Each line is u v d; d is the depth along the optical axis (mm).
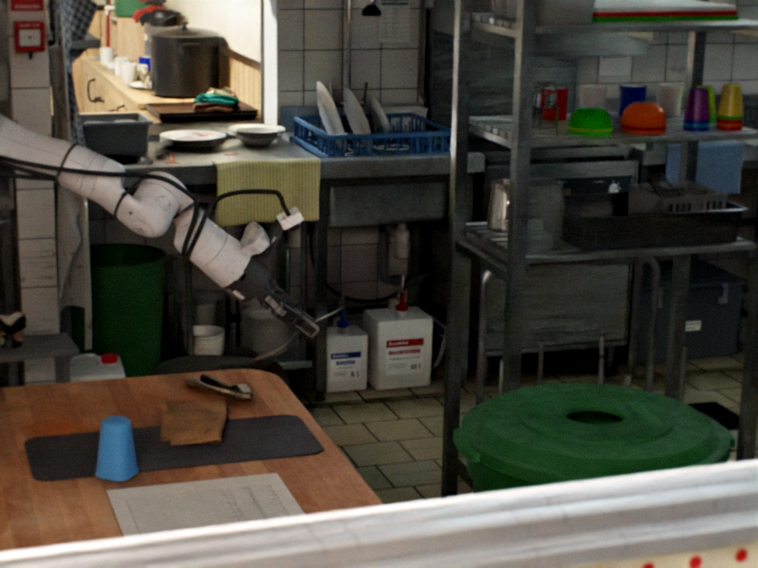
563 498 753
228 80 7281
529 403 3365
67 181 2303
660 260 6709
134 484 2581
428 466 5020
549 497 752
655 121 4136
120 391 3058
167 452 2724
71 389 3065
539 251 4151
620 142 4076
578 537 747
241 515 2457
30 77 4694
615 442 3140
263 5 6150
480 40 5537
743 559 814
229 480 2603
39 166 2233
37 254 4838
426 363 5816
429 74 6092
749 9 6536
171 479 2606
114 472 2588
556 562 738
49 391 3051
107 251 5648
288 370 5661
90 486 2570
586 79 6379
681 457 3110
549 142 4011
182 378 3146
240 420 2895
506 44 5485
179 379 3140
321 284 5530
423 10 6058
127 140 5569
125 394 3041
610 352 5991
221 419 2839
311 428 2865
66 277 4975
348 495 2550
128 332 5393
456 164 4409
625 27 3996
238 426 2863
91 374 5033
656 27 4024
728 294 6203
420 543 709
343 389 5757
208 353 5529
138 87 7501
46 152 2307
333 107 5453
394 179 5525
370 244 6262
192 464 2669
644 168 5824
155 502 2504
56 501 2504
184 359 4324
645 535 755
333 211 5549
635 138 4087
